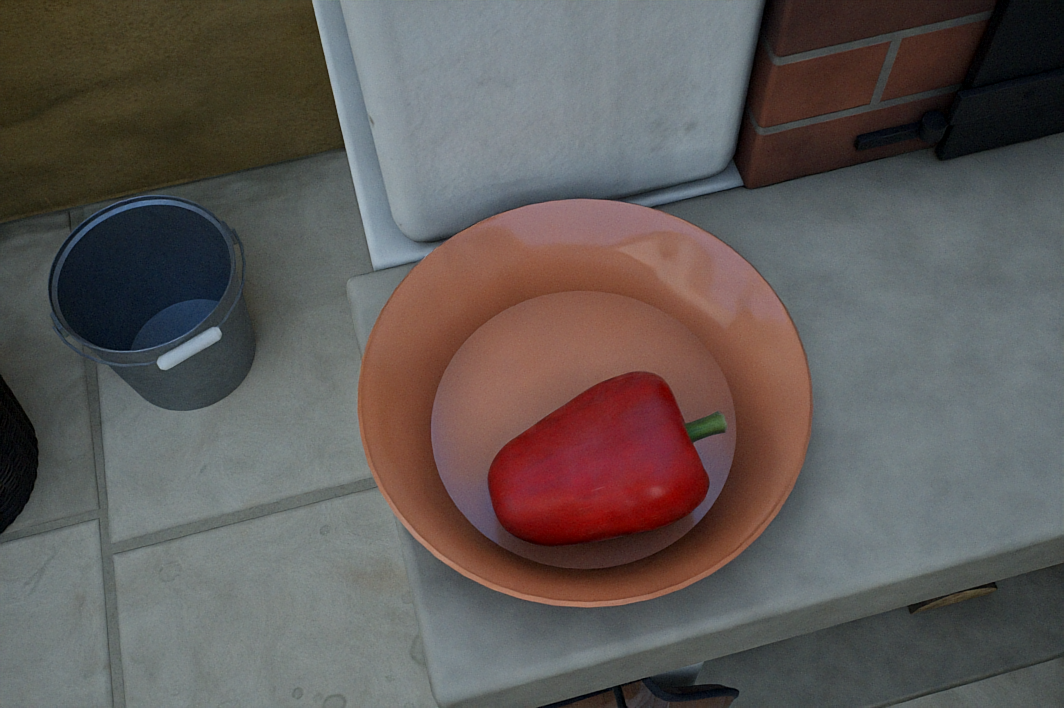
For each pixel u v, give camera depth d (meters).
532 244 0.680
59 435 1.654
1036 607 1.459
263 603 1.528
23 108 1.649
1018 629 1.446
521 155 0.666
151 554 1.564
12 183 1.769
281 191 1.852
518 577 0.571
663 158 0.704
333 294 1.756
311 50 1.698
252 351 1.686
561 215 0.673
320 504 1.593
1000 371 0.677
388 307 0.643
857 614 0.670
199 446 1.640
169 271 1.691
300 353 1.708
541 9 0.570
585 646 0.606
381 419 0.616
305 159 1.883
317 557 1.556
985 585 1.424
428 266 0.657
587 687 0.651
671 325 0.688
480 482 0.643
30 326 1.742
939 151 0.742
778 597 0.616
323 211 1.831
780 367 0.629
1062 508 0.635
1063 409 0.664
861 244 0.722
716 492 0.636
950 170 0.747
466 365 0.678
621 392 0.581
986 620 1.453
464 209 0.696
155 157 1.801
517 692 0.616
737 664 1.434
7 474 1.521
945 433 0.659
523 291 0.695
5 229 1.829
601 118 0.655
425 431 0.653
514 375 0.674
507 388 0.671
